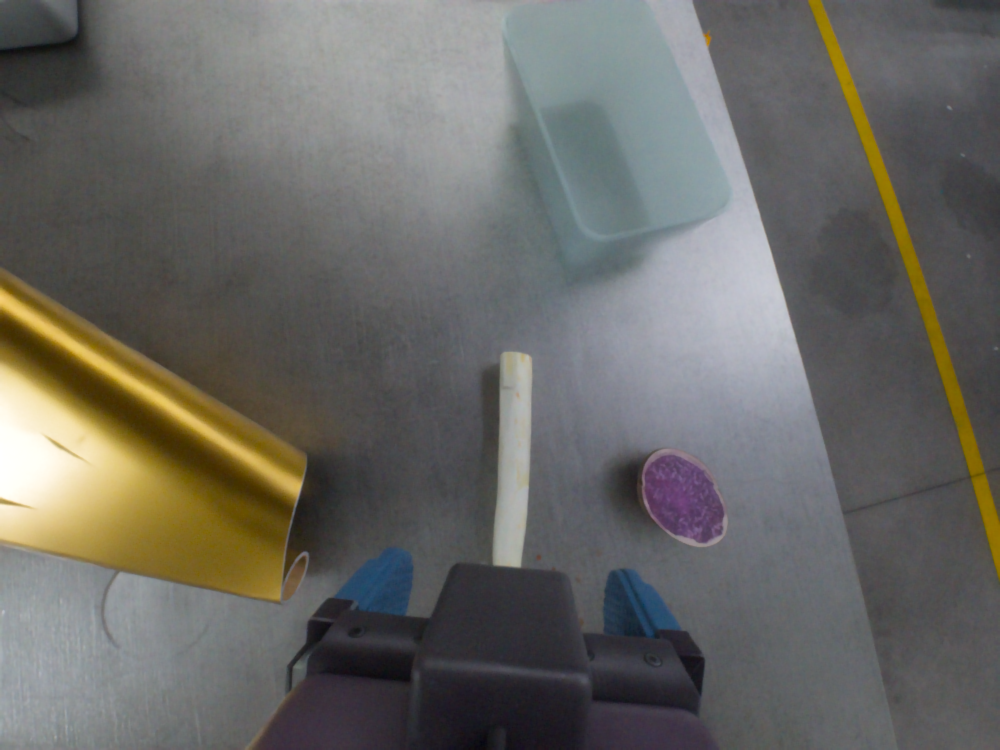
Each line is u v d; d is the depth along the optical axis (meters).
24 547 0.201
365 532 0.250
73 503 0.193
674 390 0.292
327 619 0.103
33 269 0.250
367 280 0.277
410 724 0.058
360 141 0.294
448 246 0.289
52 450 0.184
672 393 0.292
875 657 0.279
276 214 0.276
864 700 0.272
